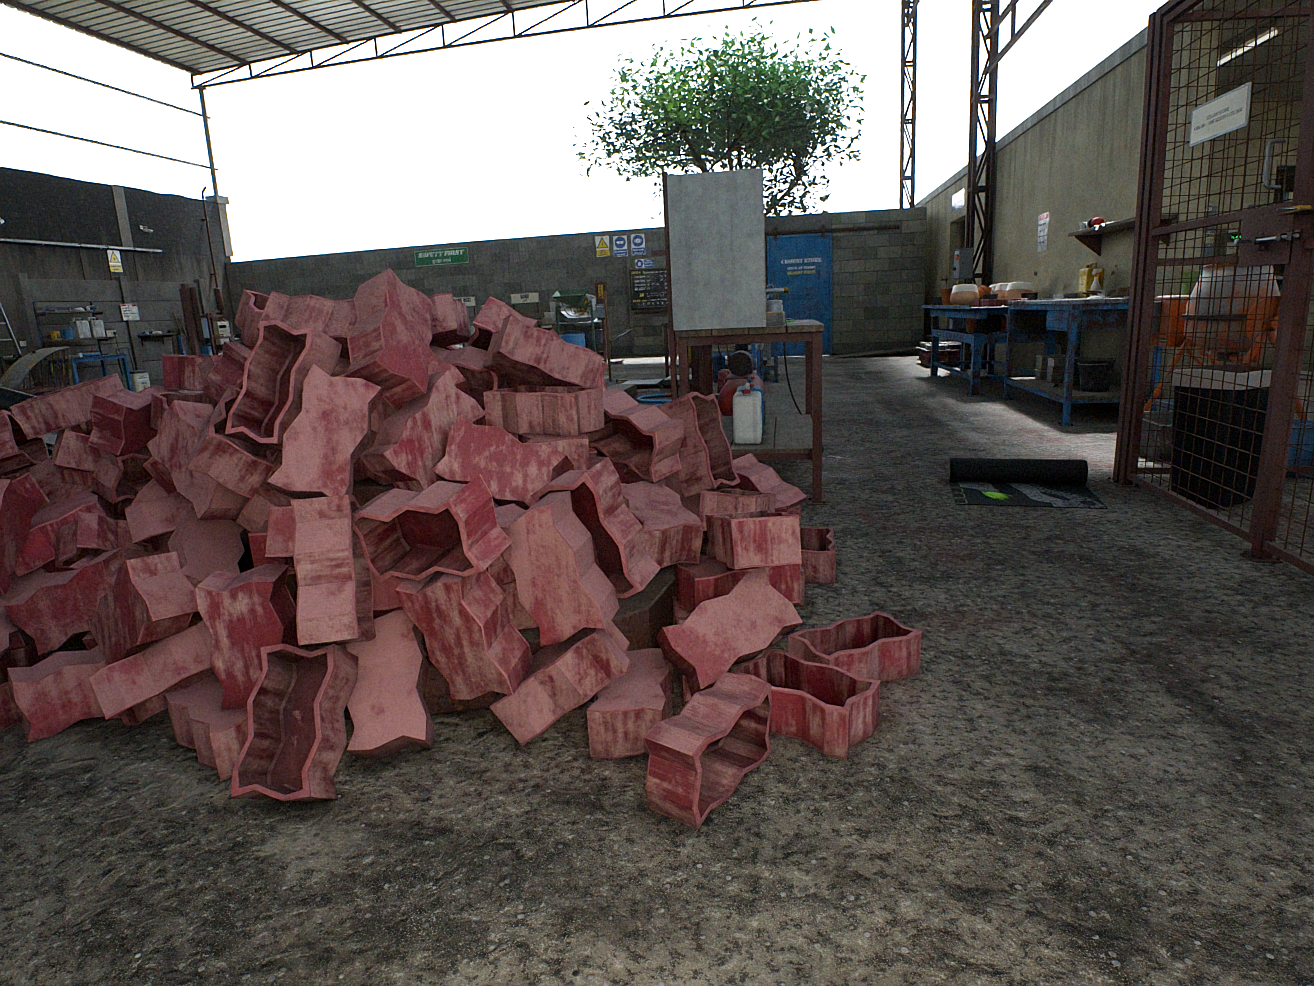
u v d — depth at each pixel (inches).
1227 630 74.67
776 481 100.32
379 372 65.68
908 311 492.30
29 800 55.97
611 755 59.06
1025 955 38.81
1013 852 46.43
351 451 62.90
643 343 612.39
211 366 82.11
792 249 494.21
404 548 61.65
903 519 119.83
